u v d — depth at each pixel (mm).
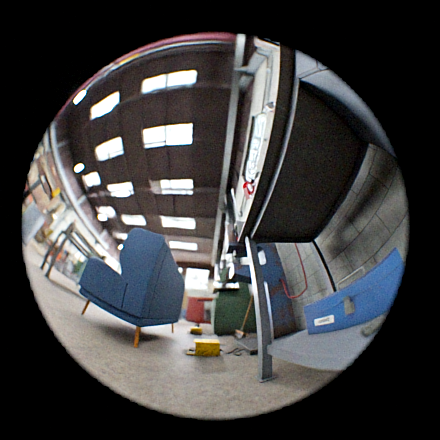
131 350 290
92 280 519
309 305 303
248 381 156
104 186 6517
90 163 4708
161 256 866
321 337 145
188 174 6598
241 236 773
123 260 718
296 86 122
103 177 5857
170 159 5786
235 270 1200
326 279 515
